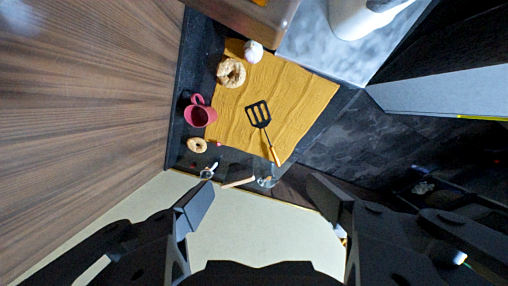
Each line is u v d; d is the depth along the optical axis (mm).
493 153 1404
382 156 1492
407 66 812
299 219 647
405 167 1571
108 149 244
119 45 182
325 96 403
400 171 1611
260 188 673
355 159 1533
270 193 733
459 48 615
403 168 1581
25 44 113
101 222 328
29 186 161
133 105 251
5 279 179
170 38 258
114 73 193
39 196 176
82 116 181
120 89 213
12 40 107
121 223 53
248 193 673
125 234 50
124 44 187
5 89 115
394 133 1320
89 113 187
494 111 602
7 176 140
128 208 383
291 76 376
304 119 449
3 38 103
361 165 1582
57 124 160
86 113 184
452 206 1259
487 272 942
